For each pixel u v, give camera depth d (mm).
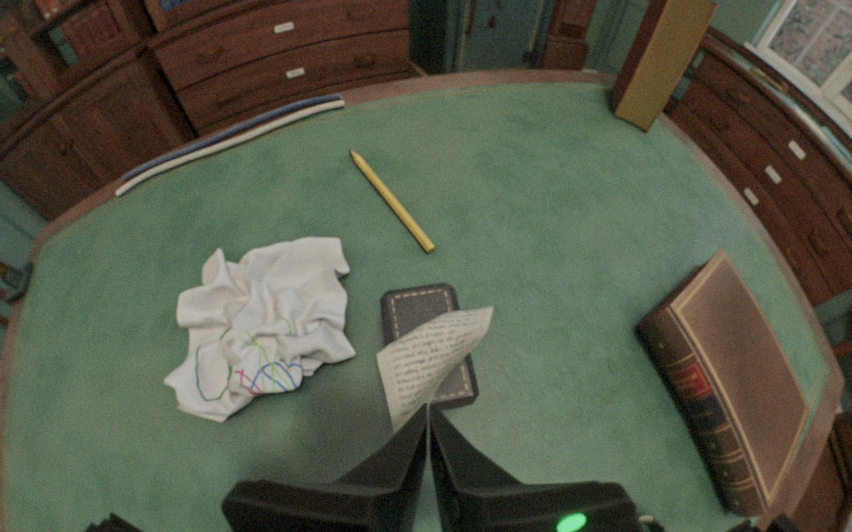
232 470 167
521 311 229
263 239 262
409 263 250
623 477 162
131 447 162
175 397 189
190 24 692
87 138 785
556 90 415
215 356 191
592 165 320
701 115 858
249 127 357
